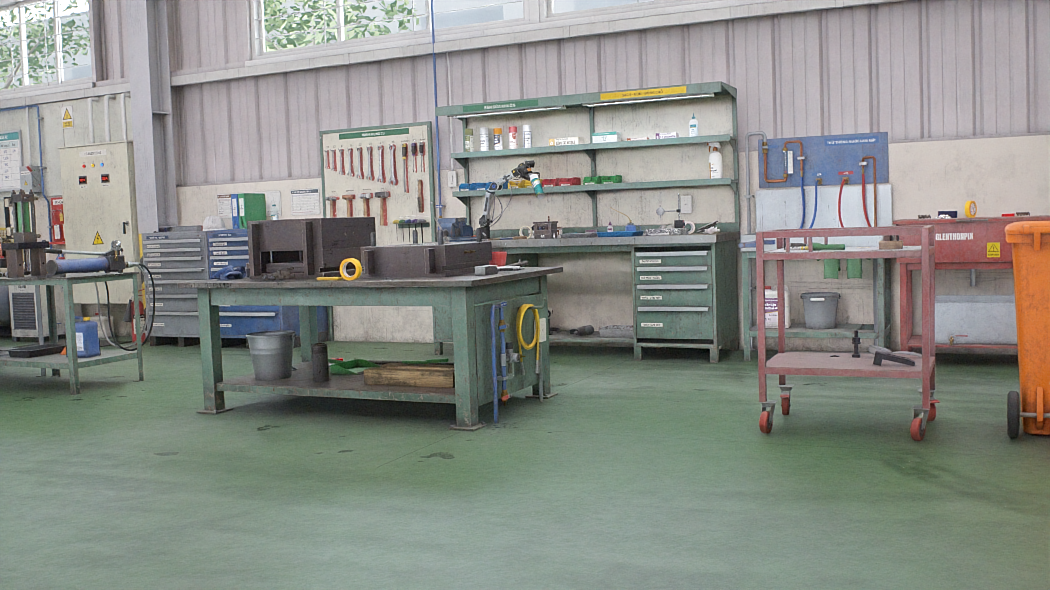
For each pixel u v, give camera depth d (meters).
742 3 7.058
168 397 6.047
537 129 7.785
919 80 6.773
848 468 3.813
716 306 6.651
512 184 7.769
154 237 8.735
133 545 3.172
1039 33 6.437
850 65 6.953
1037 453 3.909
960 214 6.582
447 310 7.501
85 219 9.493
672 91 6.851
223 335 8.493
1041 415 4.120
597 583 2.713
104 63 9.894
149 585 2.803
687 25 7.445
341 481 3.906
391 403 5.589
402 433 4.772
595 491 3.635
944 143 6.587
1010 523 3.063
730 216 7.207
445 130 8.338
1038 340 4.134
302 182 8.790
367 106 8.639
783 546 2.951
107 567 2.965
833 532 3.060
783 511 3.299
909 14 6.763
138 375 7.040
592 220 7.655
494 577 2.788
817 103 7.069
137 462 4.339
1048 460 3.794
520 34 7.752
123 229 9.222
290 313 8.312
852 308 6.924
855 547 2.914
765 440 4.343
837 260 6.312
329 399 5.789
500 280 4.927
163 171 9.348
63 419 5.422
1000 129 6.584
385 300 4.958
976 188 6.527
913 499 3.368
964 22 6.622
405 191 8.267
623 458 4.119
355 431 4.856
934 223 6.080
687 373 6.268
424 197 8.245
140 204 9.192
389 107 8.548
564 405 5.344
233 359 7.747
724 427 4.641
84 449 4.636
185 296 8.593
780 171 7.048
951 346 6.106
